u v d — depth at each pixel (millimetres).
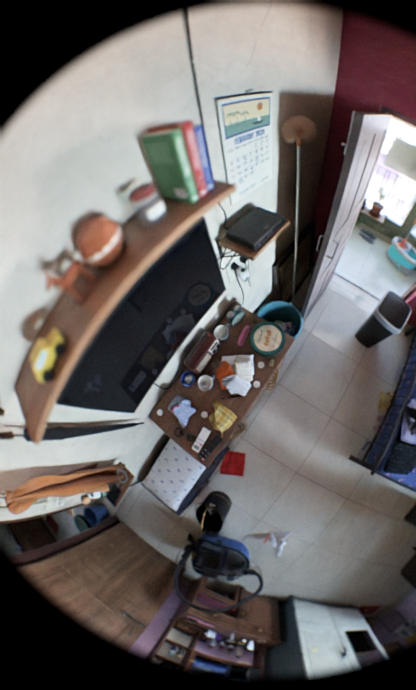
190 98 261
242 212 825
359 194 1015
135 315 538
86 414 571
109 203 329
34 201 152
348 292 2219
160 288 578
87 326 299
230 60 195
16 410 256
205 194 413
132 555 937
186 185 353
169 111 259
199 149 309
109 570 576
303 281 2233
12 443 229
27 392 247
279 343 1103
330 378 1894
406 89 321
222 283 897
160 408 1044
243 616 629
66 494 410
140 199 311
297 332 1770
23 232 164
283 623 617
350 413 1775
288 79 371
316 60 305
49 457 401
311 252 1994
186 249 582
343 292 2219
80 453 580
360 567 1138
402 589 828
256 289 1517
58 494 367
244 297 1406
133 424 850
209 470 1320
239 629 444
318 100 581
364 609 768
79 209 267
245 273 1055
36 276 245
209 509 1424
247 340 1180
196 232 573
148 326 616
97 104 109
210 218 684
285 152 755
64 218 245
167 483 1173
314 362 1949
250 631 441
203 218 561
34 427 222
